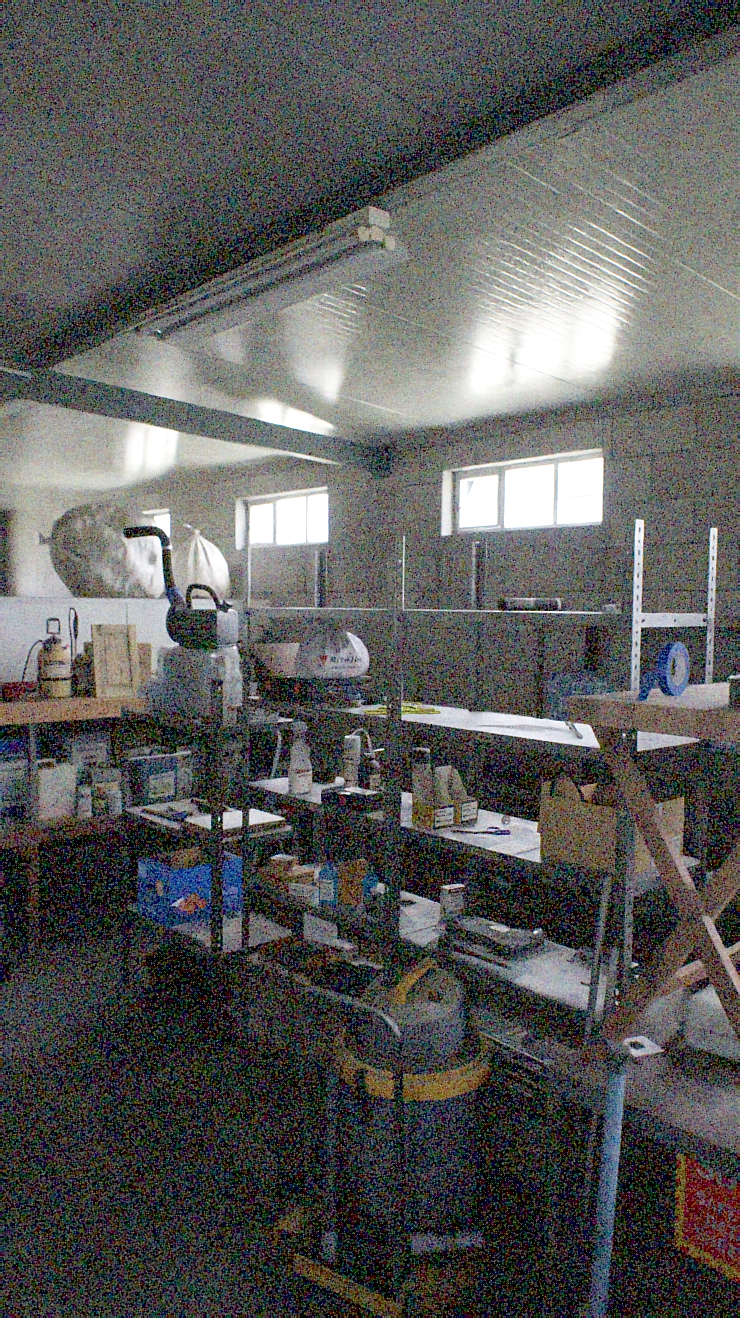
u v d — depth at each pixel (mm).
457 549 5121
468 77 2032
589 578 4484
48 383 4233
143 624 5863
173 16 1903
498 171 2411
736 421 3912
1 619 5299
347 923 3375
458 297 3261
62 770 5031
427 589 5309
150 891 4308
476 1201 2578
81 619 5602
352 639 3721
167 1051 3892
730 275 2931
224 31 1939
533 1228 2811
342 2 1827
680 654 2294
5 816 5088
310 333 3737
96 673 5103
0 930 4525
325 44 1956
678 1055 2322
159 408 4590
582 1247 2297
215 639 4174
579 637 4538
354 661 3667
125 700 5156
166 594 4330
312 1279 2480
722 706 2055
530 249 2846
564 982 2842
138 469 7011
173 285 3229
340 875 3574
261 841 3987
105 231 2932
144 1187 2989
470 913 3444
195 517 7165
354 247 2632
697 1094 2137
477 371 4072
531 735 2778
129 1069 3740
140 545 5987
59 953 4963
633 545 2440
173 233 2911
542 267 2968
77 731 5450
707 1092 2147
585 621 2562
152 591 6079
